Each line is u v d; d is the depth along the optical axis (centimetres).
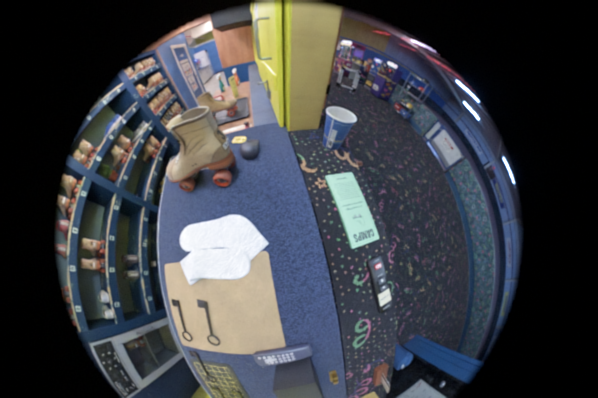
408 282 126.7
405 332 111.4
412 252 134.5
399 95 172.4
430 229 141.5
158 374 33.1
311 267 30.8
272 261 31.0
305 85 22.1
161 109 75.0
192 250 29.8
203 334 26.2
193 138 18.0
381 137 176.5
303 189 34.7
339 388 22.4
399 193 151.4
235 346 26.0
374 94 227.3
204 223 32.3
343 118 29.2
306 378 17.9
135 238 78.1
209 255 30.5
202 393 69.7
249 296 29.0
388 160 163.8
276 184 35.0
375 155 164.2
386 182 154.1
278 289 29.8
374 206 34.2
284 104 32.2
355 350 25.9
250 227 32.1
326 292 29.6
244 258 30.1
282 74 19.1
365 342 26.4
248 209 33.5
